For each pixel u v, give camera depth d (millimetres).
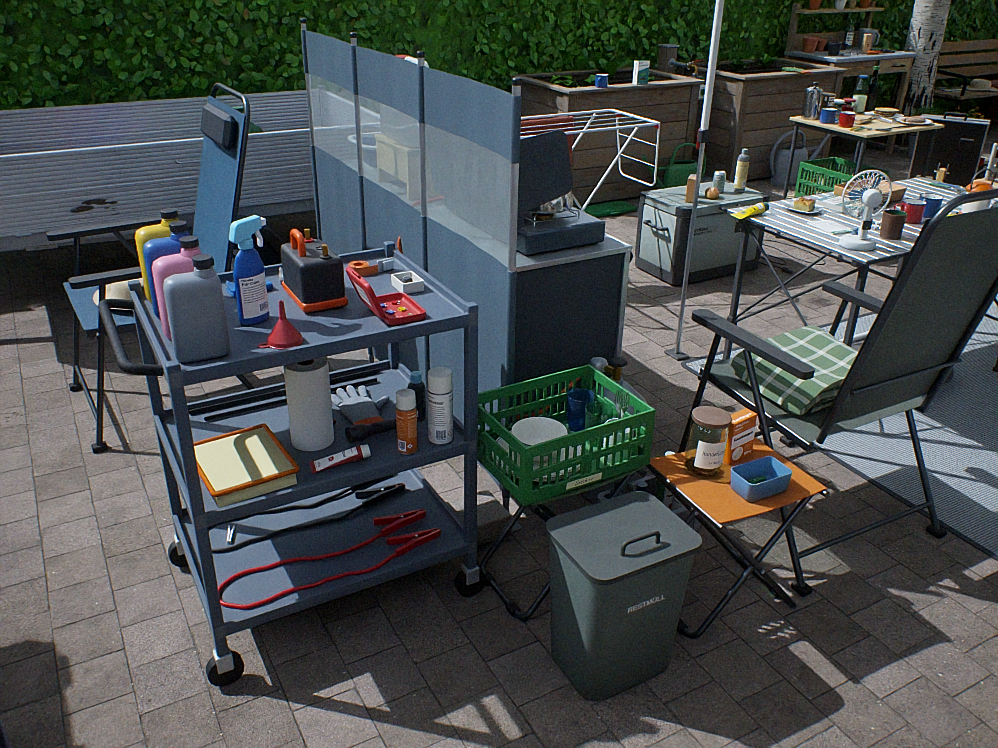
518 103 2153
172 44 5030
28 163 3593
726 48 7068
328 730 2026
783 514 2470
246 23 5218
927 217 3379
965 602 2450
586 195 5922
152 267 1867
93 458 3049
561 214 2783
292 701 2100
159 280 1854
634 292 4545
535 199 2547
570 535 2030
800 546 2664
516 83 2131
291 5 5249
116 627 2314
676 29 6754
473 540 2354
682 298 3734
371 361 3619
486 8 5891
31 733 2006
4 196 3599
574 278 2705
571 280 2702
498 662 2222
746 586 2496
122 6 4866
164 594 2431
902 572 2562
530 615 2332
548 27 6158
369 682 2157
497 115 2280
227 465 2052
